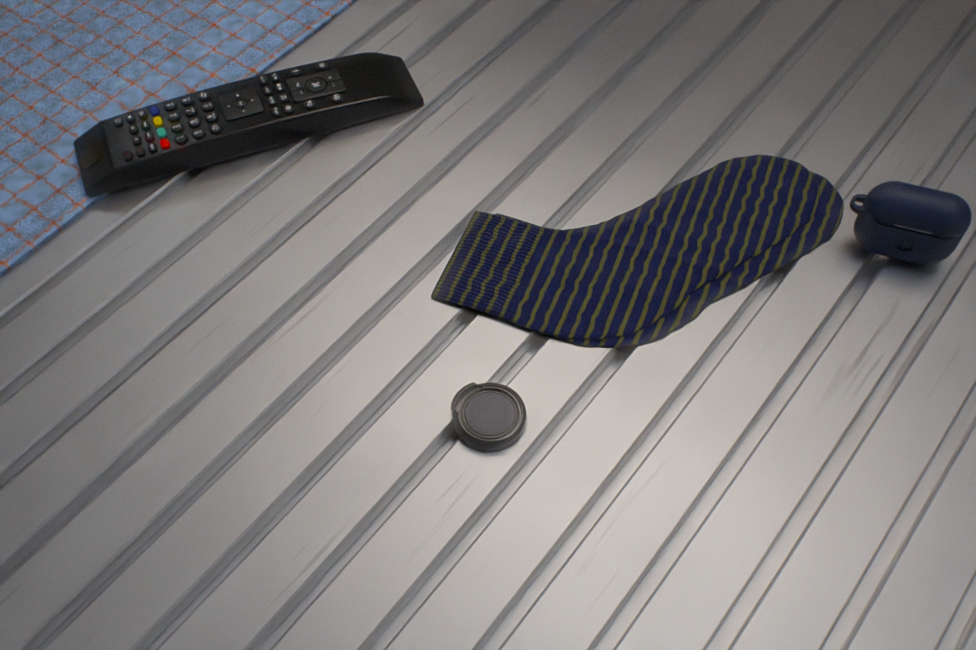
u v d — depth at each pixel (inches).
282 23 27.59
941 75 26.18
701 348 21.36
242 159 24.80
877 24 27.41
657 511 19.21
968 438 20.01
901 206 21.17
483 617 18.07
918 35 27.12
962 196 23.74
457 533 19.04
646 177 24.25
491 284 22.21
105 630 18.03
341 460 19.94
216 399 20.80
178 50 27.00
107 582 19.04
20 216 23.63
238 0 28.21
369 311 22.10
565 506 19.30
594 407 20.56
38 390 21.00
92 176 23.79
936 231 21.27
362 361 21.29
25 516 19.34
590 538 18.91
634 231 23.04
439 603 18.23
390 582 18.47
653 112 25.58
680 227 23.09
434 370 21.14
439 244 23.19
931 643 17.68
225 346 21.57
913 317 21.74
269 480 19.71
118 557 18.95
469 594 18.32
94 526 19.20
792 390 21.27
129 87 26.18
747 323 22.28
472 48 27.08
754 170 24.10
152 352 21.91
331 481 19.68
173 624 18.55
